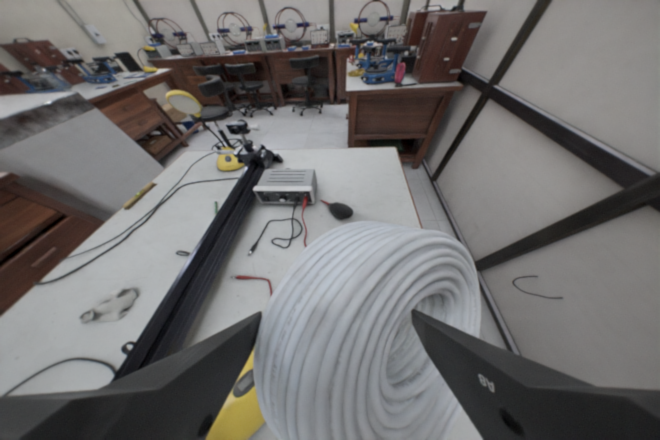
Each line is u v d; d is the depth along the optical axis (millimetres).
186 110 539
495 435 57
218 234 457
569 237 723
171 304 338
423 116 1544
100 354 355
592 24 667
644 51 549
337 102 3395
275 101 3442
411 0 2607
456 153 1474
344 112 3167
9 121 1041
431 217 1553
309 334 78
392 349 144
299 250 483
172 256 492
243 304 401
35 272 892
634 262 560
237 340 81
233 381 78
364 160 742
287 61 2905
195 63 3000
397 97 1398
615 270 599
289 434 75
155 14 2918
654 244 525
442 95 1369
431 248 114
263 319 97
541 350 816
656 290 520
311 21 2888
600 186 638
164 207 622
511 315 965
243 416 264
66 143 1258
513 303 955
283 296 96
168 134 2592
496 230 1071
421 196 1724
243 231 535
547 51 816
